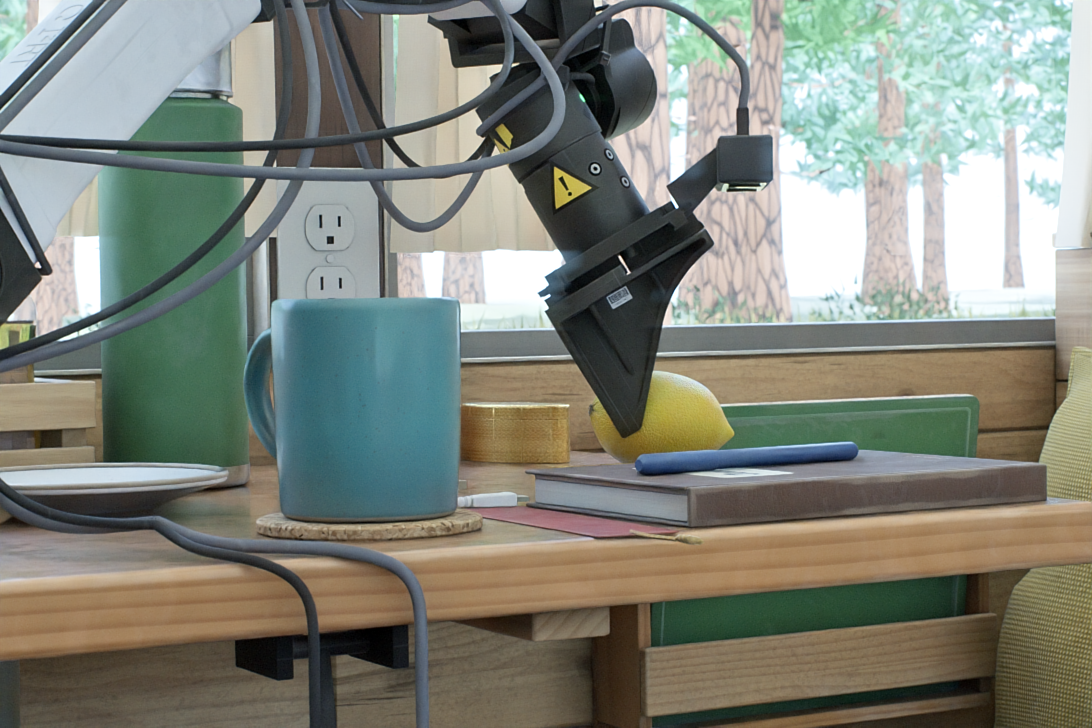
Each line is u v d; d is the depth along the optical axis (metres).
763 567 1.035
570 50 1.309
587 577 0.991
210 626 0.909
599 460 1.465
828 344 1.715
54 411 1.258
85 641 0.884
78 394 1.265
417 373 1.010
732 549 1.027
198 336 1.273
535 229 1.538
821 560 1.050
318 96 1.021
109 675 1.431
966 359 1.752
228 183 1.285
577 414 1.589
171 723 1.451
